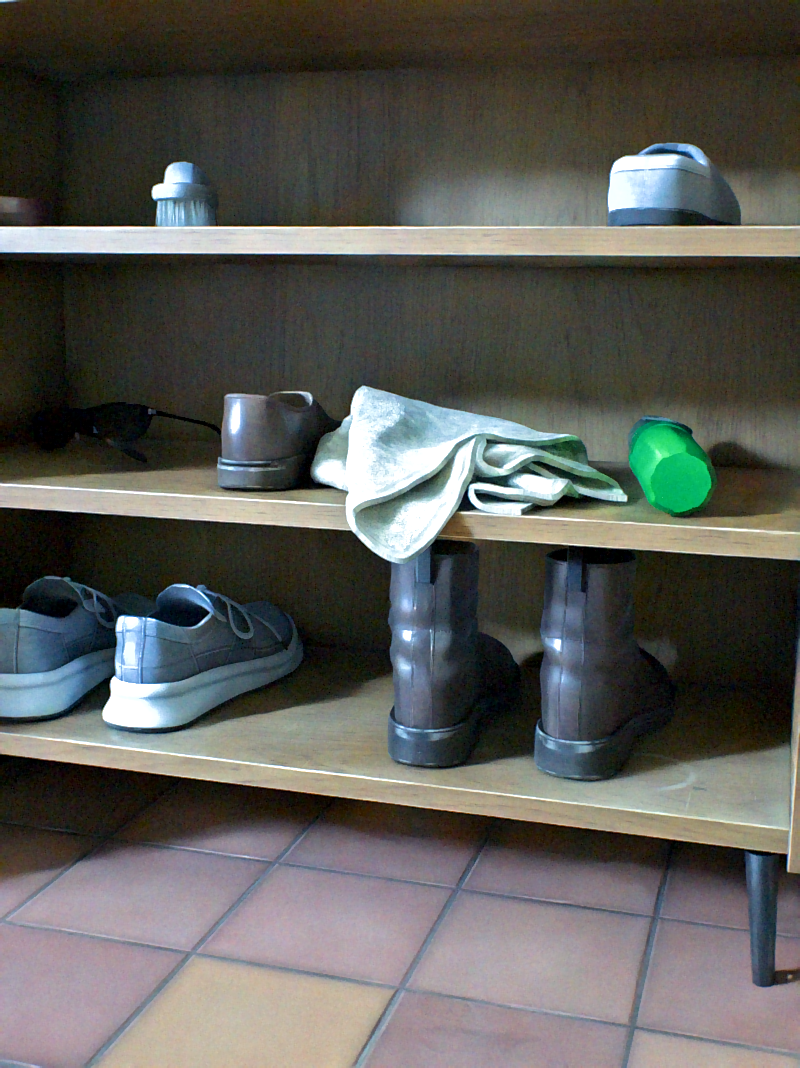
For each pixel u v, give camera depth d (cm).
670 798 90.1
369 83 116.0
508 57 108.8
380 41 102.7
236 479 94.5
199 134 121.4
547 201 113.4
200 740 100.4
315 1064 80.4
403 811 119.9
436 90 114.4
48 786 124.8
